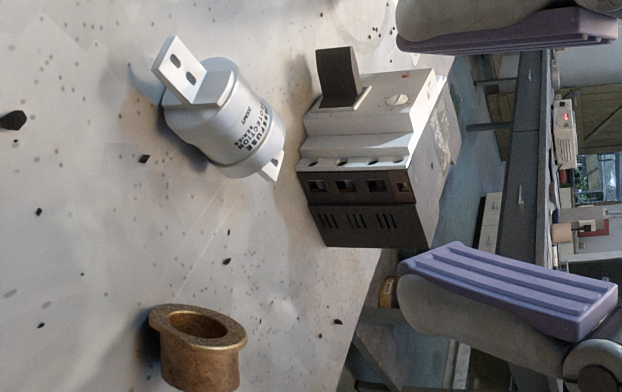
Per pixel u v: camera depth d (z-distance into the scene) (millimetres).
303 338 170
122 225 93
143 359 83
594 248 4338
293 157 193
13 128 64
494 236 3981
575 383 56
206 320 105
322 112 208
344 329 206
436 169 231
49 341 66
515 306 63
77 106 84
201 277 121
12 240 63
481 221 4222
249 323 139
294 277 176
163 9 125
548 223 1697
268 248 163
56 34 79
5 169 63
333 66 213
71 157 79
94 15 94
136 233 98
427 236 204
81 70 88
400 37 80
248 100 131
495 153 5581
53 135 74
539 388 1529
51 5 78
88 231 79
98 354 73
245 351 130
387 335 1598
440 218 2494
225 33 157
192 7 139
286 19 200
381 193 196
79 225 77
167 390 87
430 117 231
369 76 241
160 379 86
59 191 73
